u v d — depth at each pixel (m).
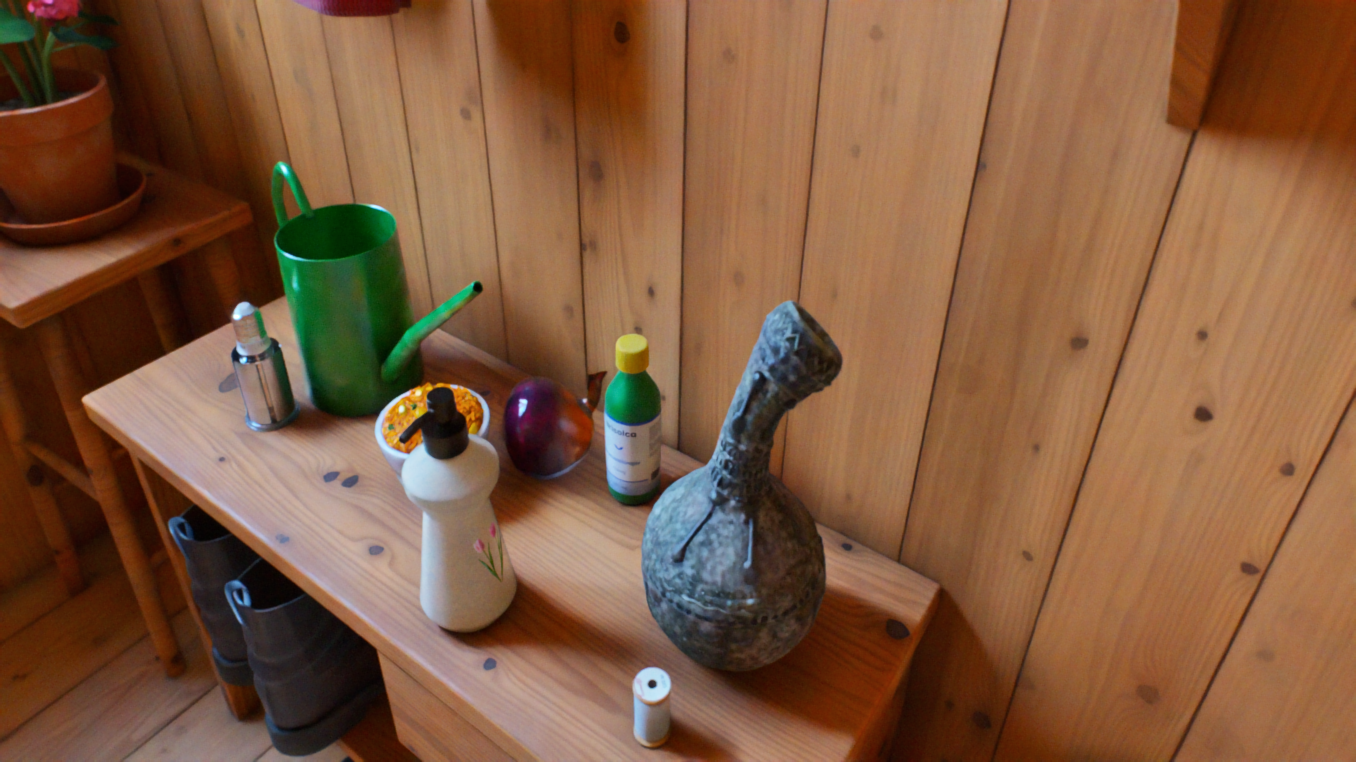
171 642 1.166
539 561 0.717
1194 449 0.543
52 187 0.966
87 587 1.310
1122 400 0.558
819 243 0.643
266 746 1.114
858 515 0.731
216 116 1.087
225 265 1.099
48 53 0.944
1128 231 0.513
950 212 0.574
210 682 1.185
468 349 0.952
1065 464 0.600
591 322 0.830
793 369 0.523
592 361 0.853
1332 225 0.454
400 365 0.818
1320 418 0.494
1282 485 0.522
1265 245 0.475
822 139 0.607
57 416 1.285
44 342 0.948
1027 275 0.560
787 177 0.637
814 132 0.609
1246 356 0.504
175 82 1.112
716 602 0.566
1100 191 0.513
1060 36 0.492
